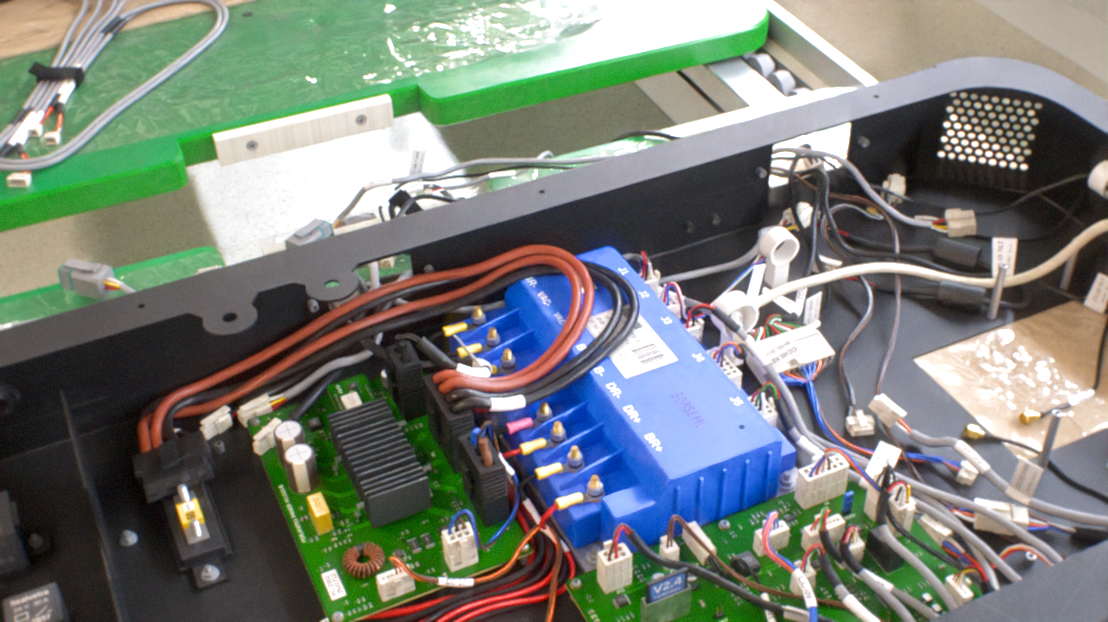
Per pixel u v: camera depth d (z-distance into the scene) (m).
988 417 0.825
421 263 0.871
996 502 0.748
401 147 2.620
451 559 0.715
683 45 1.239
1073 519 0.740
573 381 0.777
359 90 1.182
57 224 2.438
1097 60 1.418
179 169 1.104
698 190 0.945
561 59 1.218
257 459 0.810
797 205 0.989
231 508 0.778
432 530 0.745
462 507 0.758
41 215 1.075
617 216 0.924
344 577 0.720
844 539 0.696
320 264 0.803
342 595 0.710
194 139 1.128
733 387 0.768
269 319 0.843
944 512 0.742
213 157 1.145
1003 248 0.923
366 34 1.268
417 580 0.717
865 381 0.851
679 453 0.726
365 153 2.606
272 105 1.165
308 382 0.844
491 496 0.732
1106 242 0.962
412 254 0.864
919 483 0.755
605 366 0.785
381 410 0.781
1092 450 0.797
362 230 0.830
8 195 1.061
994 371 0.859
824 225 0.969
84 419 0.824
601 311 0.826
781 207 0.993
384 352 0.841
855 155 0.996
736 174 0.952
